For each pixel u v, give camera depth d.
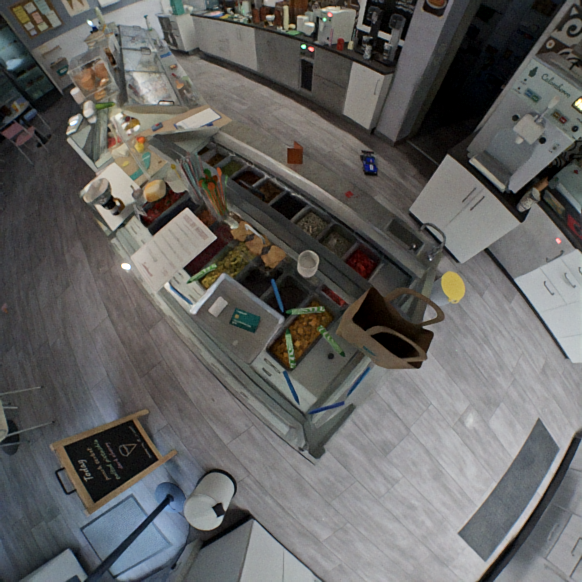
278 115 2.747
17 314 1.862
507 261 1.878
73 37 2.910
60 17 2.456
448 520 1.347
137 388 1.706
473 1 1.018
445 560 1.216
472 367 1.776
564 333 1.624
